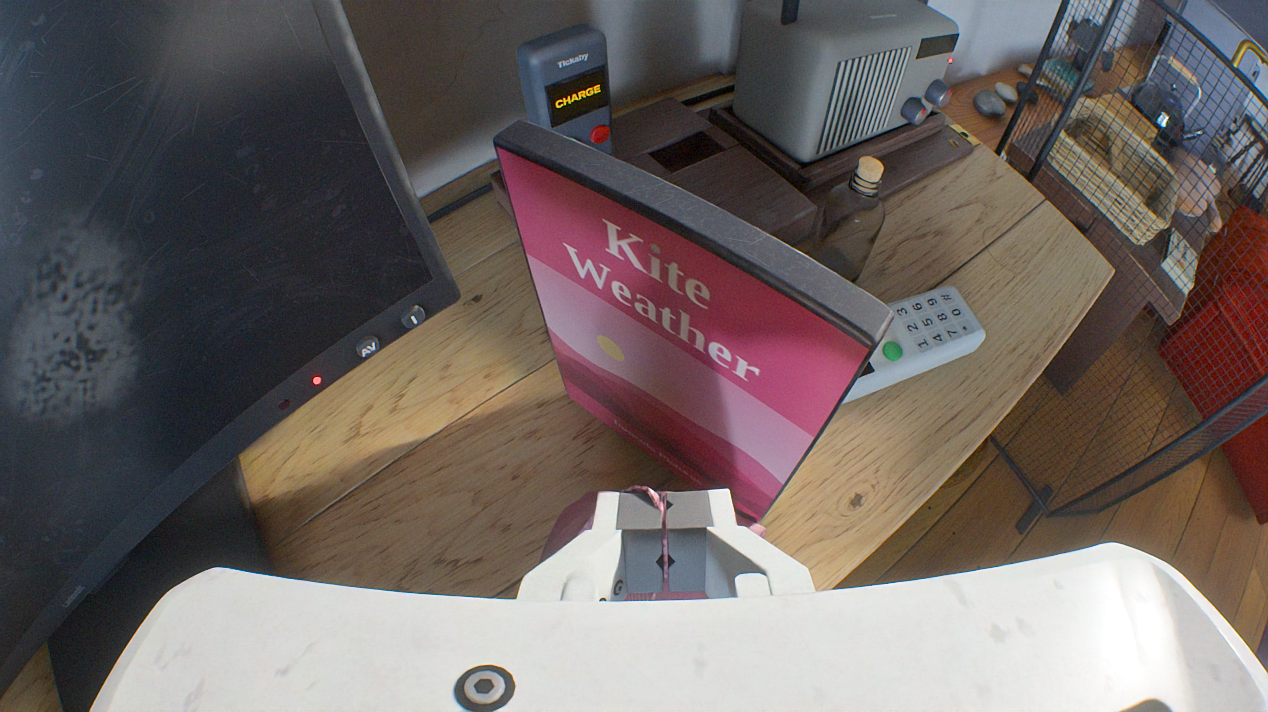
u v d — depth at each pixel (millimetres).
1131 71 1009
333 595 78
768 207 349
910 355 311
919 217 397
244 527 282
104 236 119
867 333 125
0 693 148
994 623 66
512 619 75
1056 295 367
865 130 388
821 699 60
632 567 116
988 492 827
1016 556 776
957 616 69
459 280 373
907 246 383
